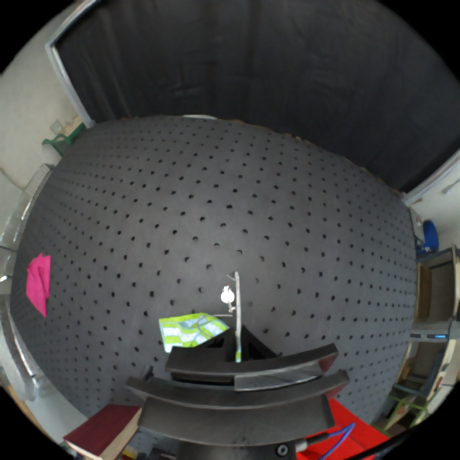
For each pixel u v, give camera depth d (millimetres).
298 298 299
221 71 326
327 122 376
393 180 406
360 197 406
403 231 368
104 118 562
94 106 463
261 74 308
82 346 218
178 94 430
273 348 259
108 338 243
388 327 247
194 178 401
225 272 318
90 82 313
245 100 419
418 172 291
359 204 395
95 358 212
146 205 369
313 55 195
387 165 380
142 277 306
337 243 345
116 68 280
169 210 365
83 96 377
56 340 198
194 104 477
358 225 367
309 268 323
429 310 652
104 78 313
